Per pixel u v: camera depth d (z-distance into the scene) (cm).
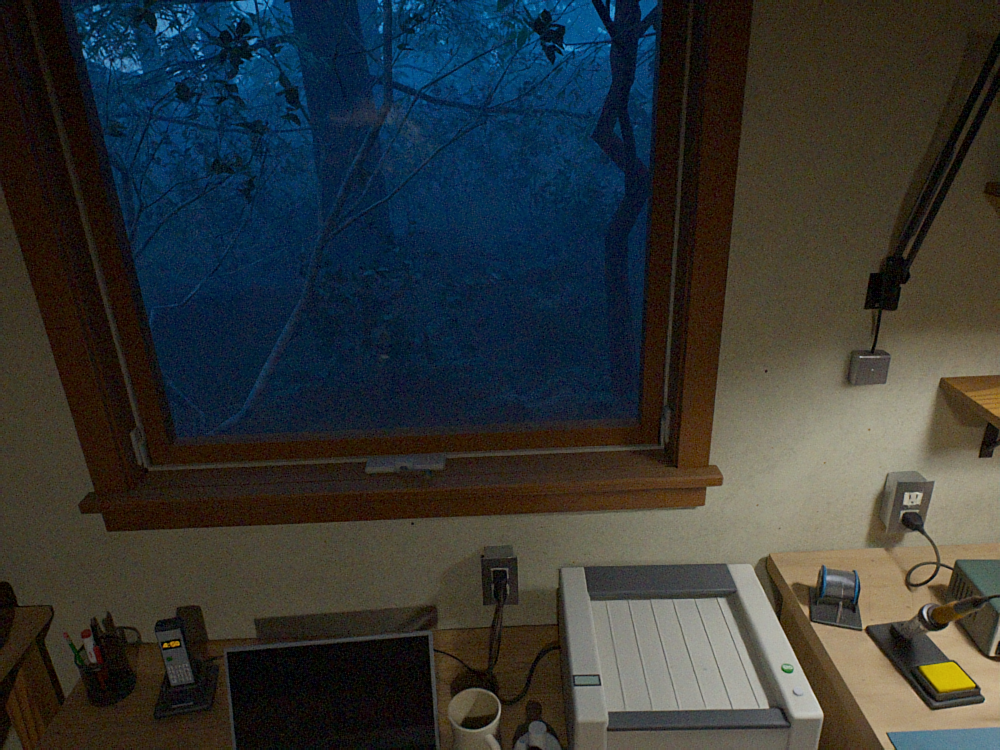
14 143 107.7
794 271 120.7
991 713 106.5
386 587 144.9
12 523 136.4
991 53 96.3
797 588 132.5
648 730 105.1
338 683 115.9
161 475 138.1
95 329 123.1
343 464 139.6
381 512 135.8
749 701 109.6
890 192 115.8
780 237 118.3
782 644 116.2
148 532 138.0
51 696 146.9
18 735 144.8
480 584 145.2
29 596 143.4
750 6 103.0
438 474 135.0
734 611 127.4
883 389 130.0
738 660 117.1
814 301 122.9
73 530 137.4
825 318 124.2
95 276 123.8
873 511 140.6
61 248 115.1
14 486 133.2
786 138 112.0
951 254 120.2
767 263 120.0
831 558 140.0
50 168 112.2
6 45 103.8
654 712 107.0
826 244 118.9
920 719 105.9
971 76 109.1
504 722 127.0
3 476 132.3
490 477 133.4
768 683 112.6
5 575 141.2
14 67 105.0
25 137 107.5
